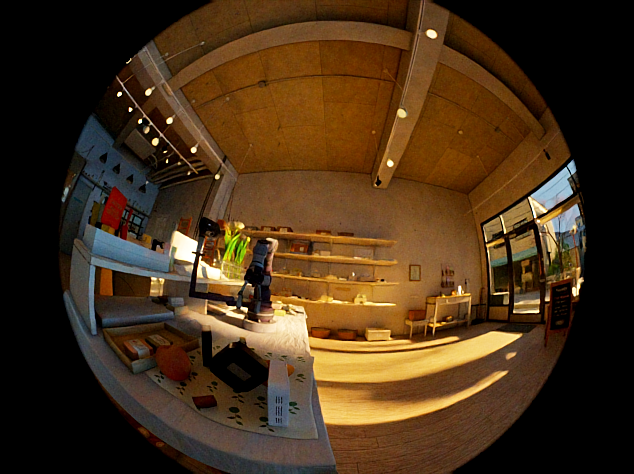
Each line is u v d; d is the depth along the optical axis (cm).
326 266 327.4
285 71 147.0
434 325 239.2
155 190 362.8
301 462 5.9
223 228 343.7
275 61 126.7
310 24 58.7
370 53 106.7
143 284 82.0
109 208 36.3
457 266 302.9
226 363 20.0
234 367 20.3
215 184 347.8
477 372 71.1
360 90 175.7
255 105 208.2
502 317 181.4
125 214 241.2
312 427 13.6
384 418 57.6
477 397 38.7
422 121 202.1
